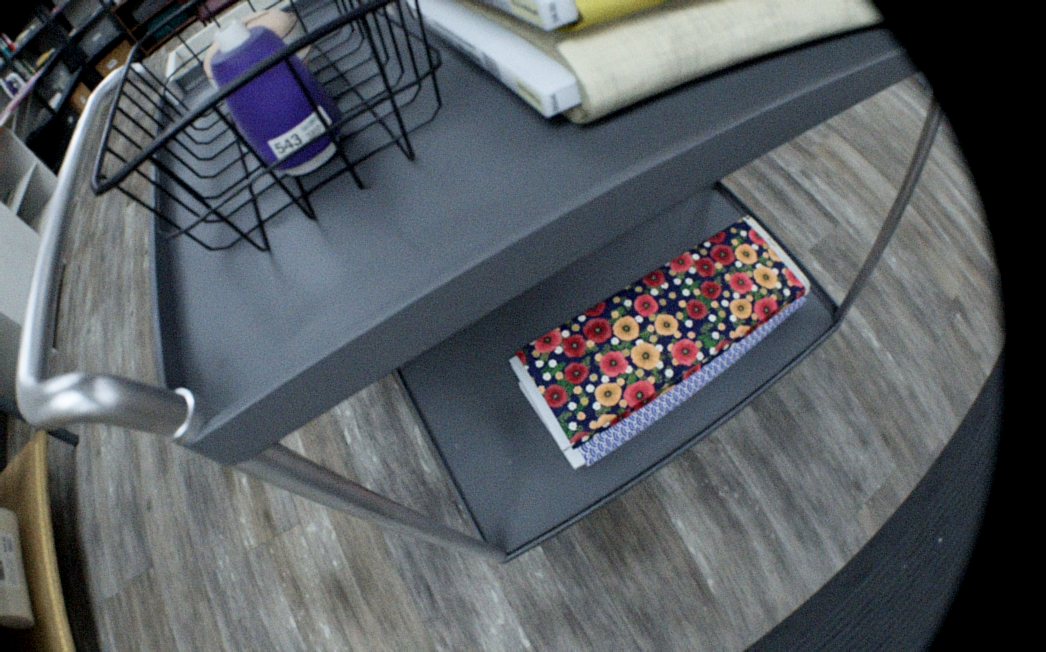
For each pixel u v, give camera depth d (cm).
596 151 24.3
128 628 117.3
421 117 29.4
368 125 30.1
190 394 21.6
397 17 37.6
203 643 109.6
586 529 98.1
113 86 38.3
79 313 189.6
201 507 126.5
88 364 170.8
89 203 239.5
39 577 112.3
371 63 34.6
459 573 101.7
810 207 109.8
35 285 21.5
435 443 98.4
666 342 83.5
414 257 24.7
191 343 27.2
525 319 104.0
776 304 79.8
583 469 88.6
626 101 22.8
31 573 114.2
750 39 20.6
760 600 80.2
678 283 87.1
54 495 149.6
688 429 85.5
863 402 87.3
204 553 120.5
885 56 19.2
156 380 151.9
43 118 265.8
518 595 96.4
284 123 25.3
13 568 106.1
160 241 30.5
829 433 88.1
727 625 80.5
